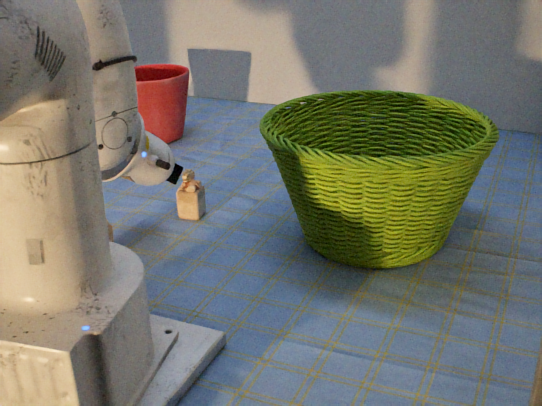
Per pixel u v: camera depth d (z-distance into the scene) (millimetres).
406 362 536
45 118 409
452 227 747
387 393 503
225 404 496
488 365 529
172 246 718
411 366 531
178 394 495
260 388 512
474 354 542
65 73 404
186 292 636
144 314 489
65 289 448
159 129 987
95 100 562
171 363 519
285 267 675
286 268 673
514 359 534
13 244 431
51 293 445
